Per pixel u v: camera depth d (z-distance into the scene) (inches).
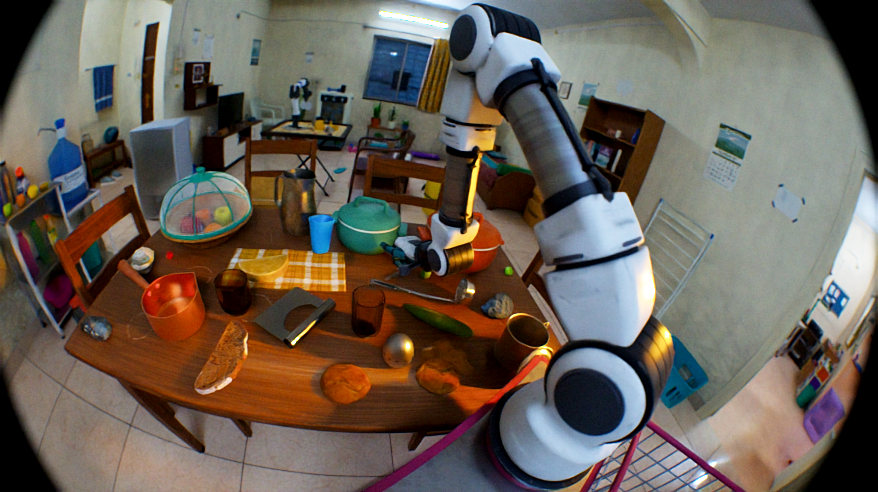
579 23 105.62
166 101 67.91
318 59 154.25
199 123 97.23
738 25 30.35
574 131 9.26
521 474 9.88
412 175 52.71
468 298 27.10
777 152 30.99
